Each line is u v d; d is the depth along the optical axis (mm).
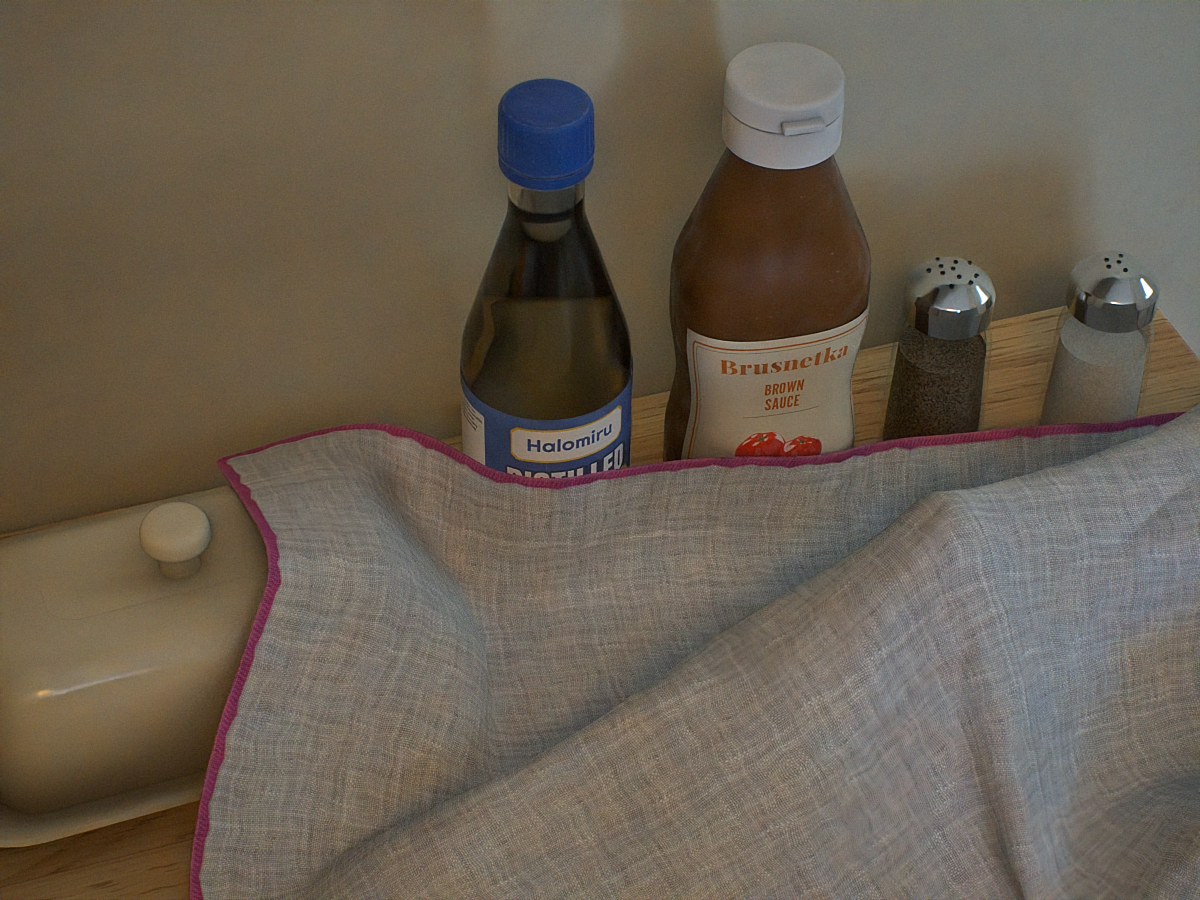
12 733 771
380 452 869
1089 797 769
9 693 769
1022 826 740
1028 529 752
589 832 746
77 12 808
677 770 744
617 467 859
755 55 801
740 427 864
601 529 867
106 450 933
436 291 936
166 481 953
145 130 846
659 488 867
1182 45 983
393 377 957
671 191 943
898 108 954
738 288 822
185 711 789
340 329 933
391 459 872
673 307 848
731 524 888
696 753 743
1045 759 755
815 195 808
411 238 916
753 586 884
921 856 764
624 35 888
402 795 806
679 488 870
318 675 792
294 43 844
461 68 874
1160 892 723
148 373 916
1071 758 769
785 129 780
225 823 779
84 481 939
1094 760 775
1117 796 769
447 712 812
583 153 778
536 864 745
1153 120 1004
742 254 817
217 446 950
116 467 940
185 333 909
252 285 905
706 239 822
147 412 927
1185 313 1088
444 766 811
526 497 848
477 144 898
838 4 911
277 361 933
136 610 788
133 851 792
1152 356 987
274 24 836
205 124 853
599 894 751
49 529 819
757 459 870
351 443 863
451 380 968
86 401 914
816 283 826
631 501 865
